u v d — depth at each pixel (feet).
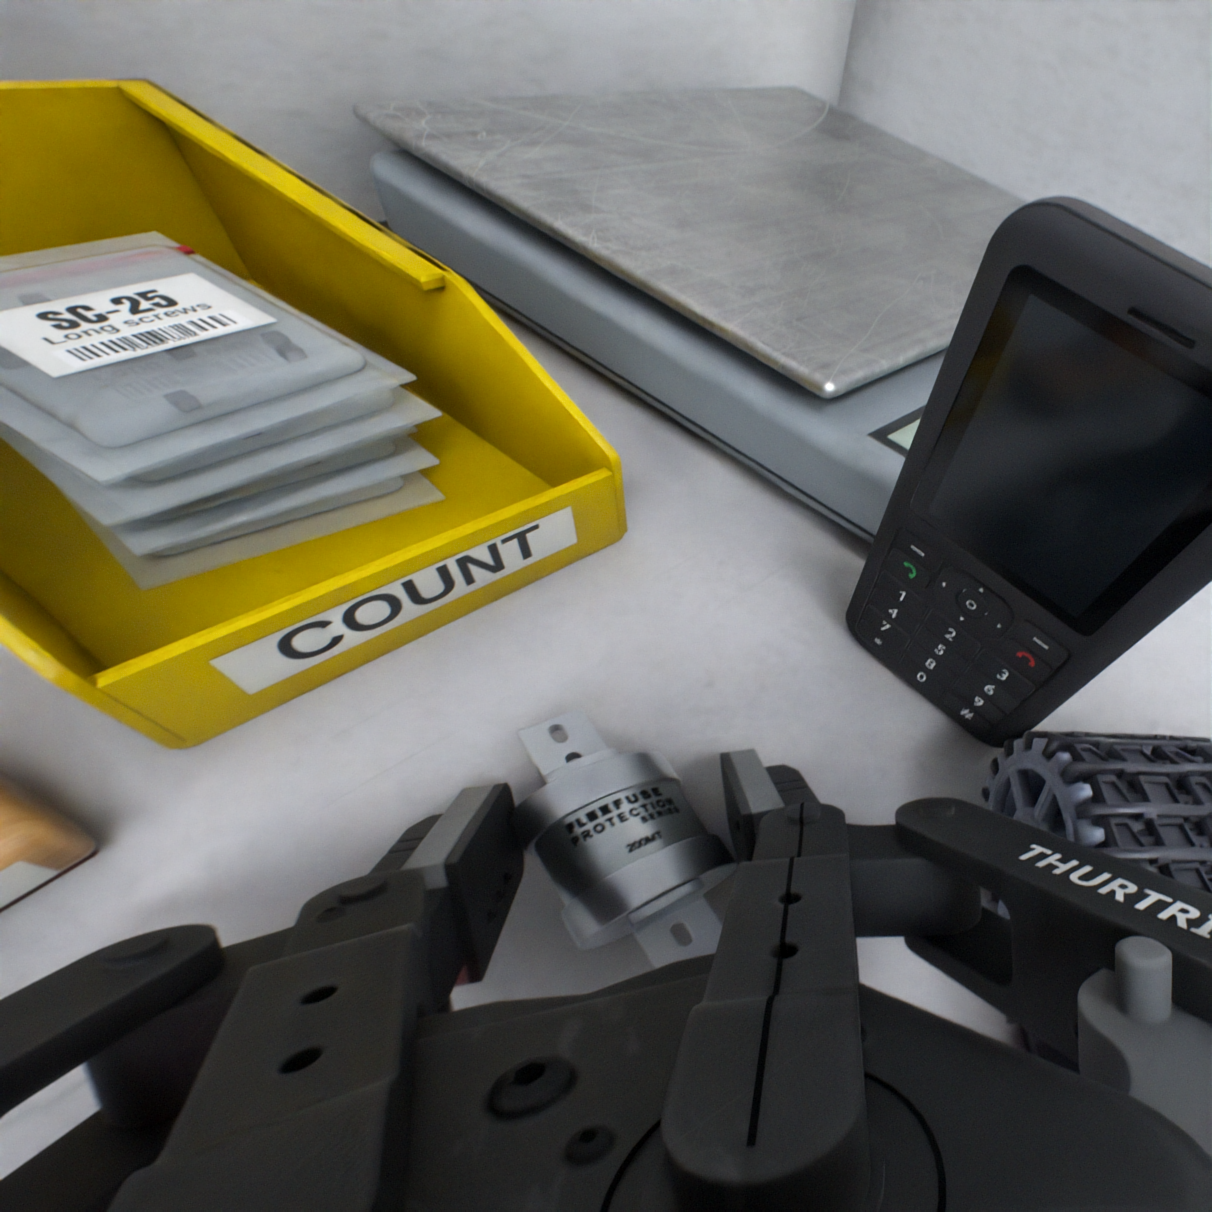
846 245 0.729
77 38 0.587
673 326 0.635
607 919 0.355
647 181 0.714
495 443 0.634
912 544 0.463
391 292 0.556
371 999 0.186
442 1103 0.170
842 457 0.598
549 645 0.539
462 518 0.581
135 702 0.382
